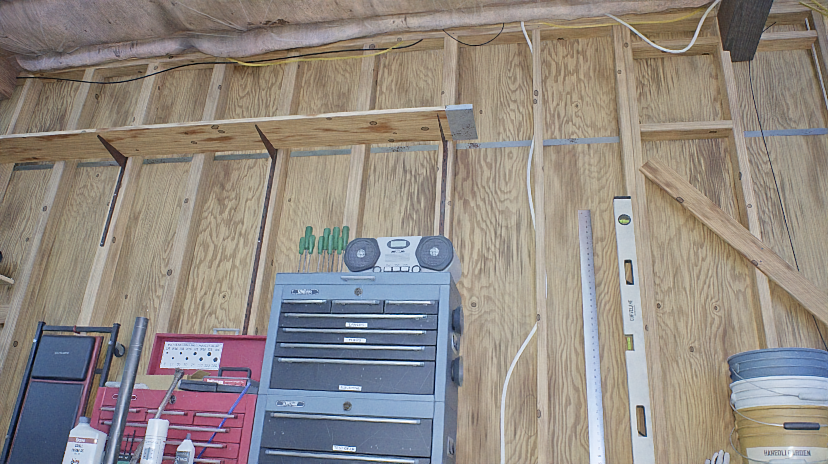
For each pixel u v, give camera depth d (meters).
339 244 2.365
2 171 3.291
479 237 2.659
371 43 3.087
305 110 3.116
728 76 2.627
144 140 2.933
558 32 2.927
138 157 3.150
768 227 2.431
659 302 2.402
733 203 2.497
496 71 2.980
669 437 2.208
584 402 2.313
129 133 2.880
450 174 2.706
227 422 2.107
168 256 2.935
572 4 2.824
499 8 2.900
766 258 2.281
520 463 2.274
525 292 2.525
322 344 2.111
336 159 2.962
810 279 2.322
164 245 2.965
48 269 3.048
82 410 2.559
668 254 2.469
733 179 2.536
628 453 2.214
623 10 2.800
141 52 3.303
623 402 2.286
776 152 2.545
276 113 3.145
